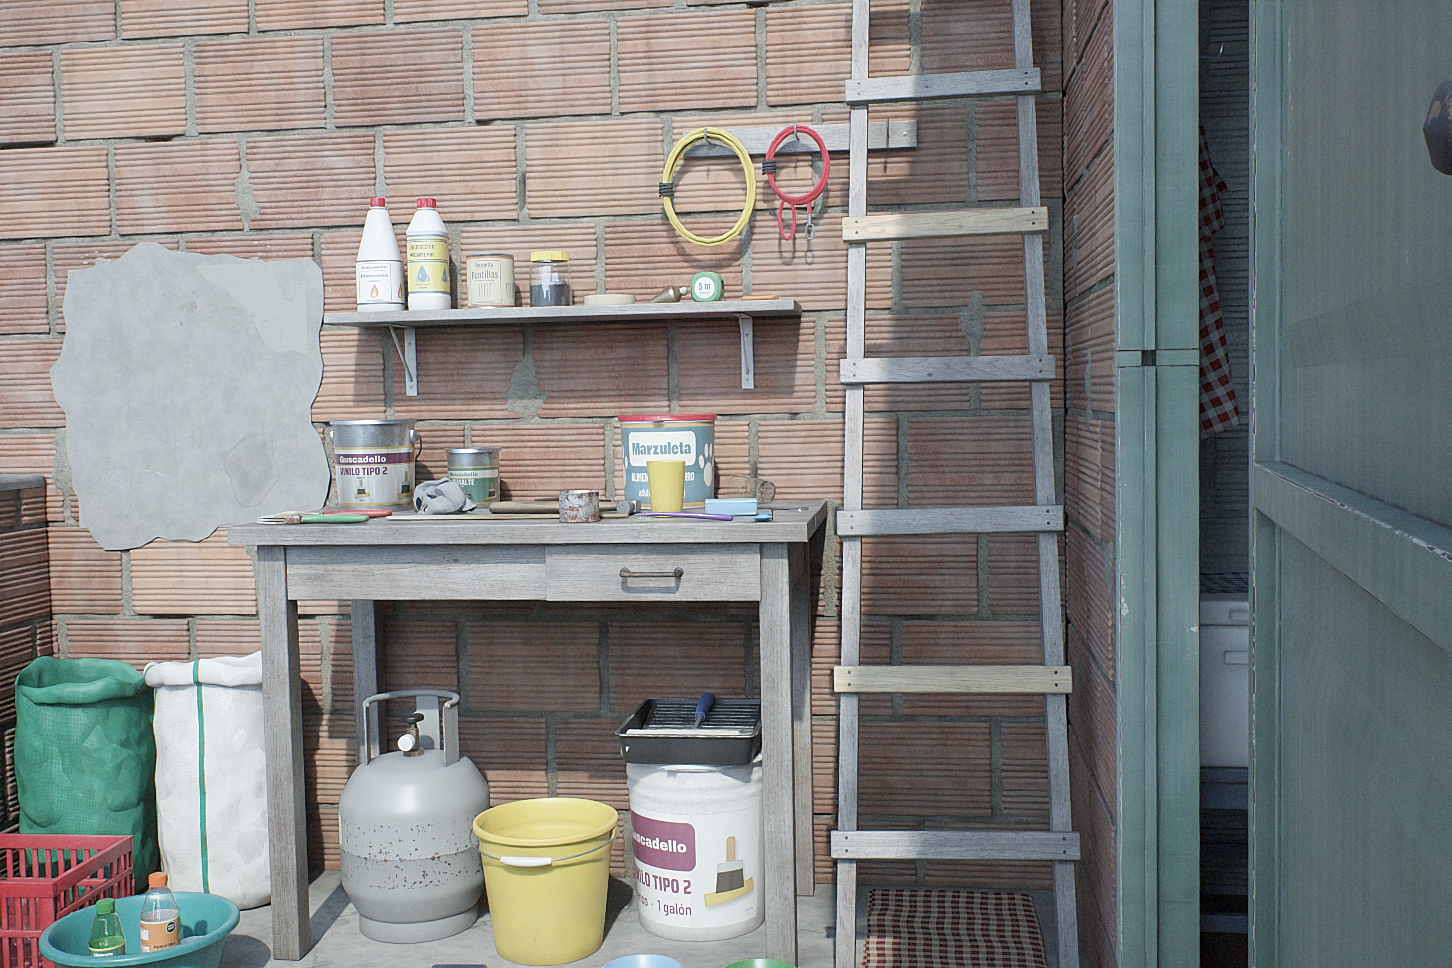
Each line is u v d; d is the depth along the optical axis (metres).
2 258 3.300
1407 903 0.607
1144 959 2.206
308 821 3.278
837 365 3.048
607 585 2.604
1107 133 2.286
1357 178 0.717
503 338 3.146
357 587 2.691
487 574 2.654
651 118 3.072
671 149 3.076
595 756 3.173
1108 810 2.396
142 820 3.113
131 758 3.083
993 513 2.595
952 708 3.058
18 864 3.205
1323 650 0.879
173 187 3.231
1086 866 2.689
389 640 3.223
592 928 2.738
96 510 3.299
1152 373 2.140
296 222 3.195
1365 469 0.738
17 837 2.930
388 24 3.145
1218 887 3.000
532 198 3.120
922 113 2.991
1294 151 0.948
